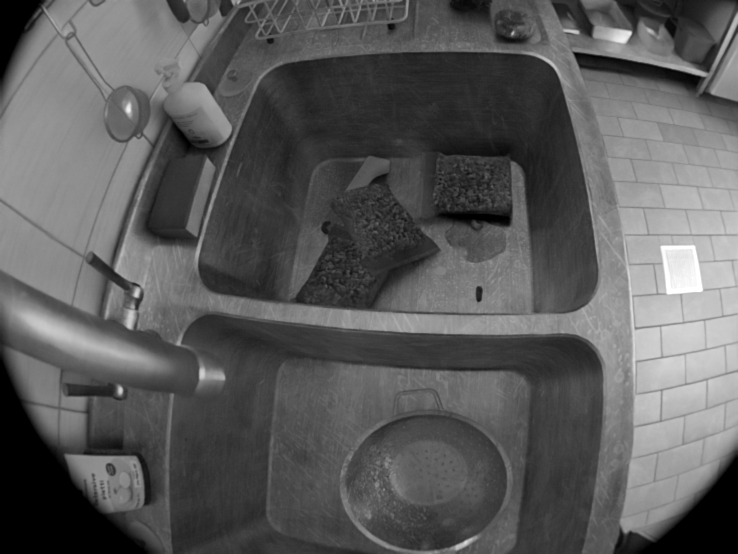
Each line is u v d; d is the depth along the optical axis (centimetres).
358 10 59.5
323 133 74.8
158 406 34.6
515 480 48.8
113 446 30.1
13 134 21.5
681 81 160.2
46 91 25.3
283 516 49.4
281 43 62.1
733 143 137.5
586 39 152.0
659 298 113.7
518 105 62.6
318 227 75.2
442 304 65.1
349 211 66.9
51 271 28.0
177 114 43.8
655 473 83.5
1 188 20.5
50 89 25.9
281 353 60.5
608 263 36.2
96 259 29.9
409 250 70.4
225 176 49.7
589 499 25.9
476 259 68.0
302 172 76.4
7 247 21.4
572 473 32.2
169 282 42.1
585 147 43.1
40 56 23.0
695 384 95.1
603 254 36.7
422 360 53.2
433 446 52.5
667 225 125.7
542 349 41.0
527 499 44.9
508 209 67.6
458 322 36.0
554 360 43.2
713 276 111.9
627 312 33.3
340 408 58.8
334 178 80.1
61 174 29.7
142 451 31.8
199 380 13.5
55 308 7.5
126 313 34.1
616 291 34.7
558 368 43.5
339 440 56.1
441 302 65.3
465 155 77.2
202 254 44.5
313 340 45.6
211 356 15.2
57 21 23.8
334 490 51.6
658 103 154.2
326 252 67.2
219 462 41.3
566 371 41.2
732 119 144.4
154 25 42.0
